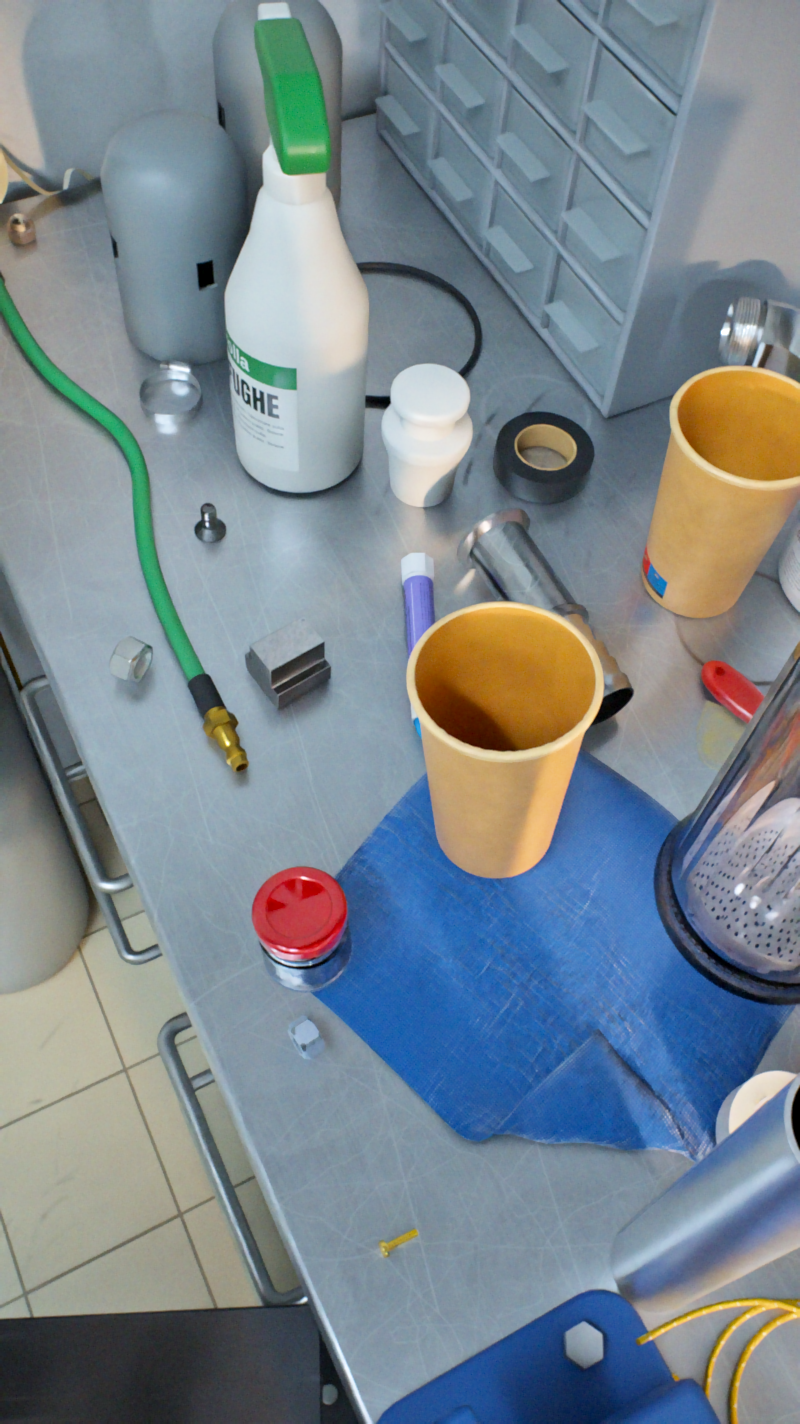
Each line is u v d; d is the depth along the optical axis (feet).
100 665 2.342
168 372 2.744
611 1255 1.819
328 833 2.178
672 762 2.300
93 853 2.487
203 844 2.152
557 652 1.946
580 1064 1.962
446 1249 1.819
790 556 2.469
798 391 2.236
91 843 2.502
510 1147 1.904
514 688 2.060
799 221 2.550
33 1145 4.654
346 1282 1.787
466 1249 1.821
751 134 2.280
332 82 2.836
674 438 2.195
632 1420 1.509
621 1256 1.754
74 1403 1.829
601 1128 1.899
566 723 2.016
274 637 2.271
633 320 2.547
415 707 1.805
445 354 2.867
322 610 2.444
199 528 2.520
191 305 2.657
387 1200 1.852
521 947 2.080
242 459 2.603
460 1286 1.793
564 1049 1.989
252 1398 1.846
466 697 2.066
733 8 2.027
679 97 2.193
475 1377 1.690
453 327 2.920
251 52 2.730
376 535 2.557
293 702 2.322
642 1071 1.977
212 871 2.125
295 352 2.269
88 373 2.764
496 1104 1.928
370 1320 1.762
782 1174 1.161
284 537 2.539
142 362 2.793
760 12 2.061
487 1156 1.895
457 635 1.942
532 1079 1.959
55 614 2.400
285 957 1.885
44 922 4.602
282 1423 1.831
